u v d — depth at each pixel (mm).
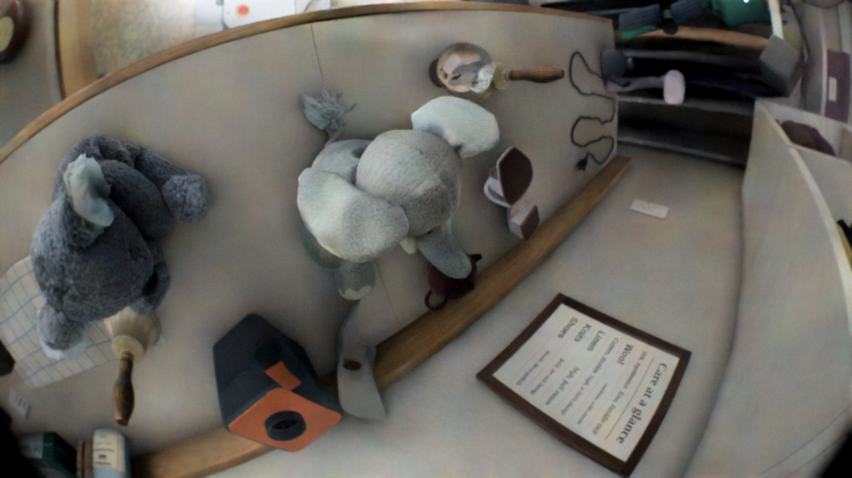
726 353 268
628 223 672
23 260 100
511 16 497
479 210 551
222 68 252
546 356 404
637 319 415
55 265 68
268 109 295
